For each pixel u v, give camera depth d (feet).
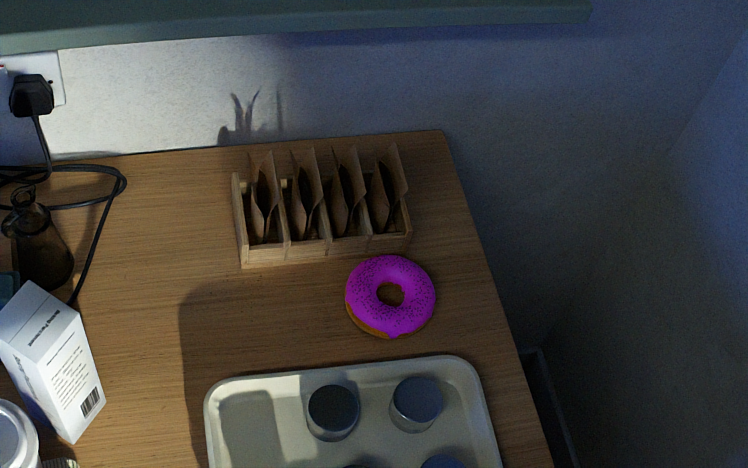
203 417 2.891
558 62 3.632
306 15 2.210
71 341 2.361
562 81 3.749
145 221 3.302
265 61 3.234
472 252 3.469
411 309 3.138
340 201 3.201
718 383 4.189
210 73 3.217
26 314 2.293
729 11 3.577
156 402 2.891
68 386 2.487
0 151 3.272
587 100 3.908
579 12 2.426
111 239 3.230
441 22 2.342
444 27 3.301
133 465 2.748
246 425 2.894
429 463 2.795
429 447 2.957
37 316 2.296
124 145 3.437
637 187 4.691
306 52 3.246
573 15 2.432
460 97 3.687
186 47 3.073
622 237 5.029
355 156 3.199
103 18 2.086
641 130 4.220
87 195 3.325
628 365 5.081
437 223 3.524
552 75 3.698
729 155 3.953
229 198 3.428
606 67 3.732
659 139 4.328
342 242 3.242
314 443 2.898
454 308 3.306
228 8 2.172
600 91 3.872
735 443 4.067
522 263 5.131
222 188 3.450
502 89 3.704
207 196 3.416
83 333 2.414
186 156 3.513
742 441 4.009
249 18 2.171
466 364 3.064
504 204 4.513
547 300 5.671
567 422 5.966
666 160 4.493
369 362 3.117
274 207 3.346
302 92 3.431
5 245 3.133
